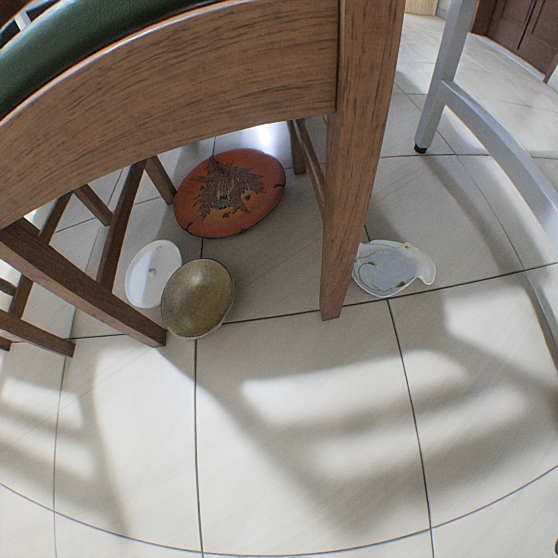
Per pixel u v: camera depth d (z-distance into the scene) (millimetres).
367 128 142
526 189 297
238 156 661
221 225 557
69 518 308
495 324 395
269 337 450
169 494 336
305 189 606
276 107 133
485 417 327
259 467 350
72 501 324
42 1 502
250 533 301
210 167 658
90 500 328
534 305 393
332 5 86
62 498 325
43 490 330
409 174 595
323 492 322
